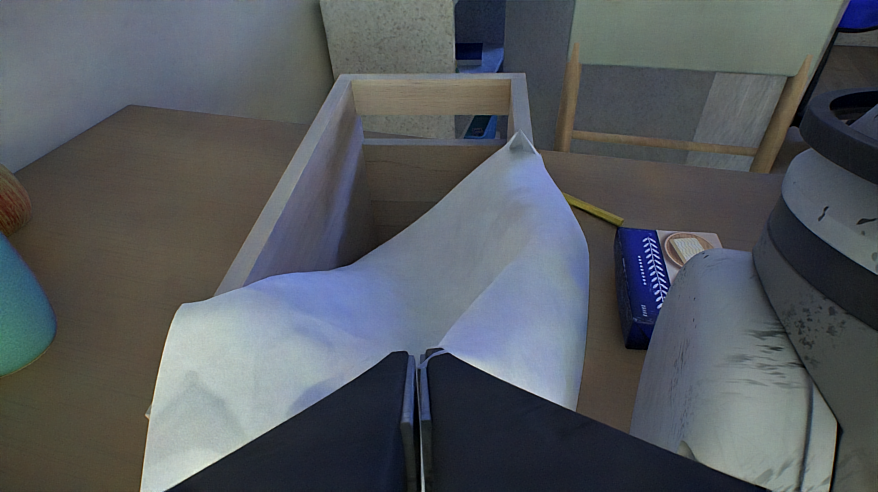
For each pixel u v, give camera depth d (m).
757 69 0.771
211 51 0.818
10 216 0.450
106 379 0.341
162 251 0.440
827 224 0.082
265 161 0.548
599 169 0.510
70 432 0.312
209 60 0.816
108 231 0.464
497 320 0.115
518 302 0.122
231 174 0.530
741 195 0.468
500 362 0.099
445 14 1.001
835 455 0.082
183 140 0.590
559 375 0.120
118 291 0.404
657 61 0.803
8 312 0.321
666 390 0.119
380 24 1.052
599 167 0.513
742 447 0.086
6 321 0.322
